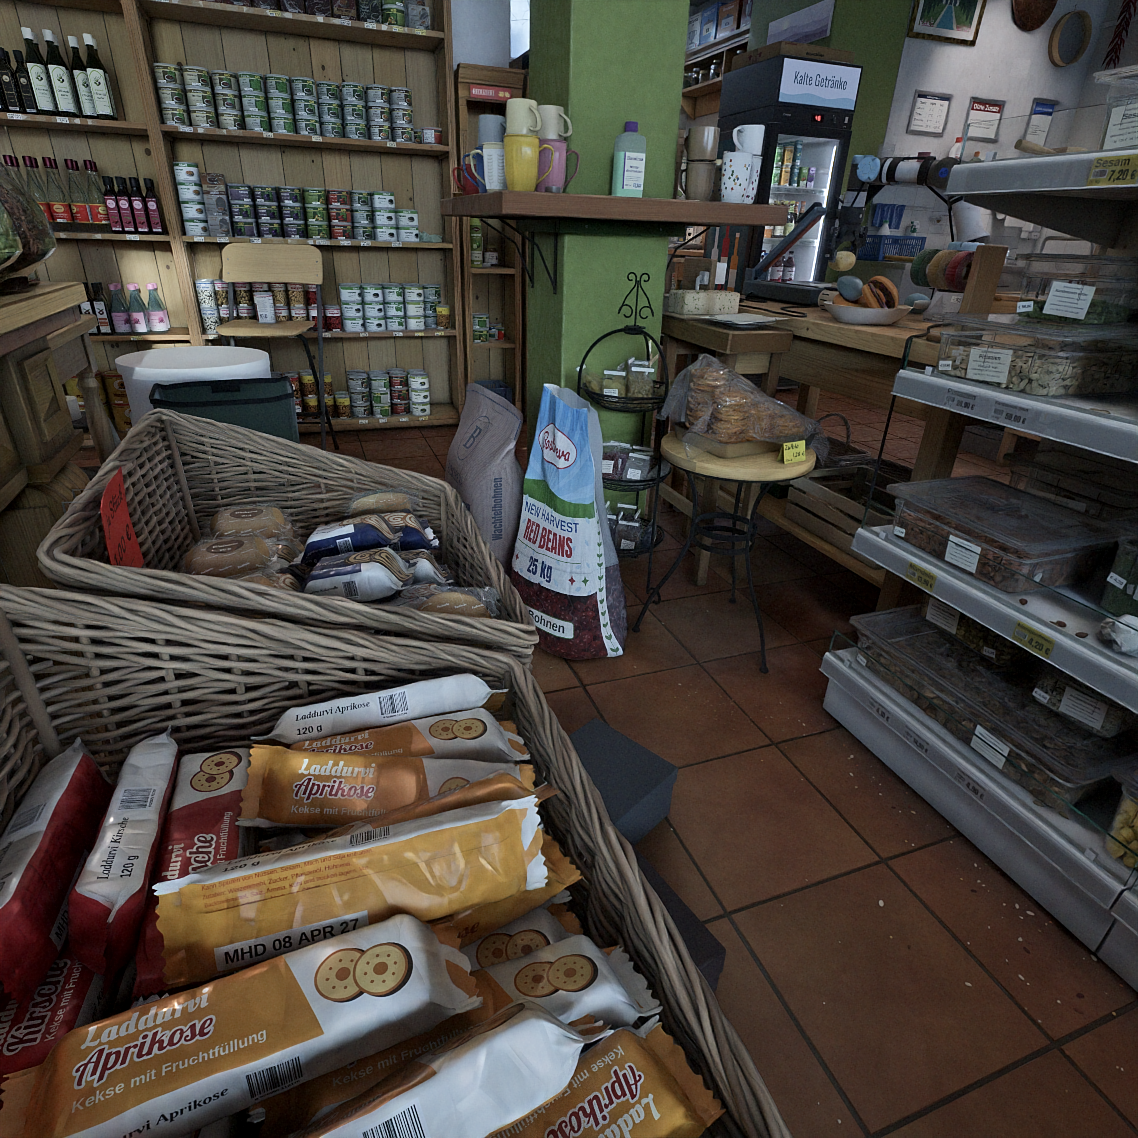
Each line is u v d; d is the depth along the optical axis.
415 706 0.545
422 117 3.408
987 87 4.915
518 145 1.633
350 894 0.352
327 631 0.551
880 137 4.793
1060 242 5.483
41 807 0.421
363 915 0.353
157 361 2.371
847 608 2.092
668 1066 0.338
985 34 4.739
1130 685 0.960
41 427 0.946
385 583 0.701
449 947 0.358
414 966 0.326
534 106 1.620
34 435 0.930
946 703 1.345
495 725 0.543
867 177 1.955
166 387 2.049
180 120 2.892
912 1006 1.006
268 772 0.455
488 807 0.391
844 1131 0.862
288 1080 0.298
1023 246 5.638
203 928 0.336
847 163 4.790
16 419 0.914
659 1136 0.296
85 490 0.610
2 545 0.978
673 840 1.267
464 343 3.729
